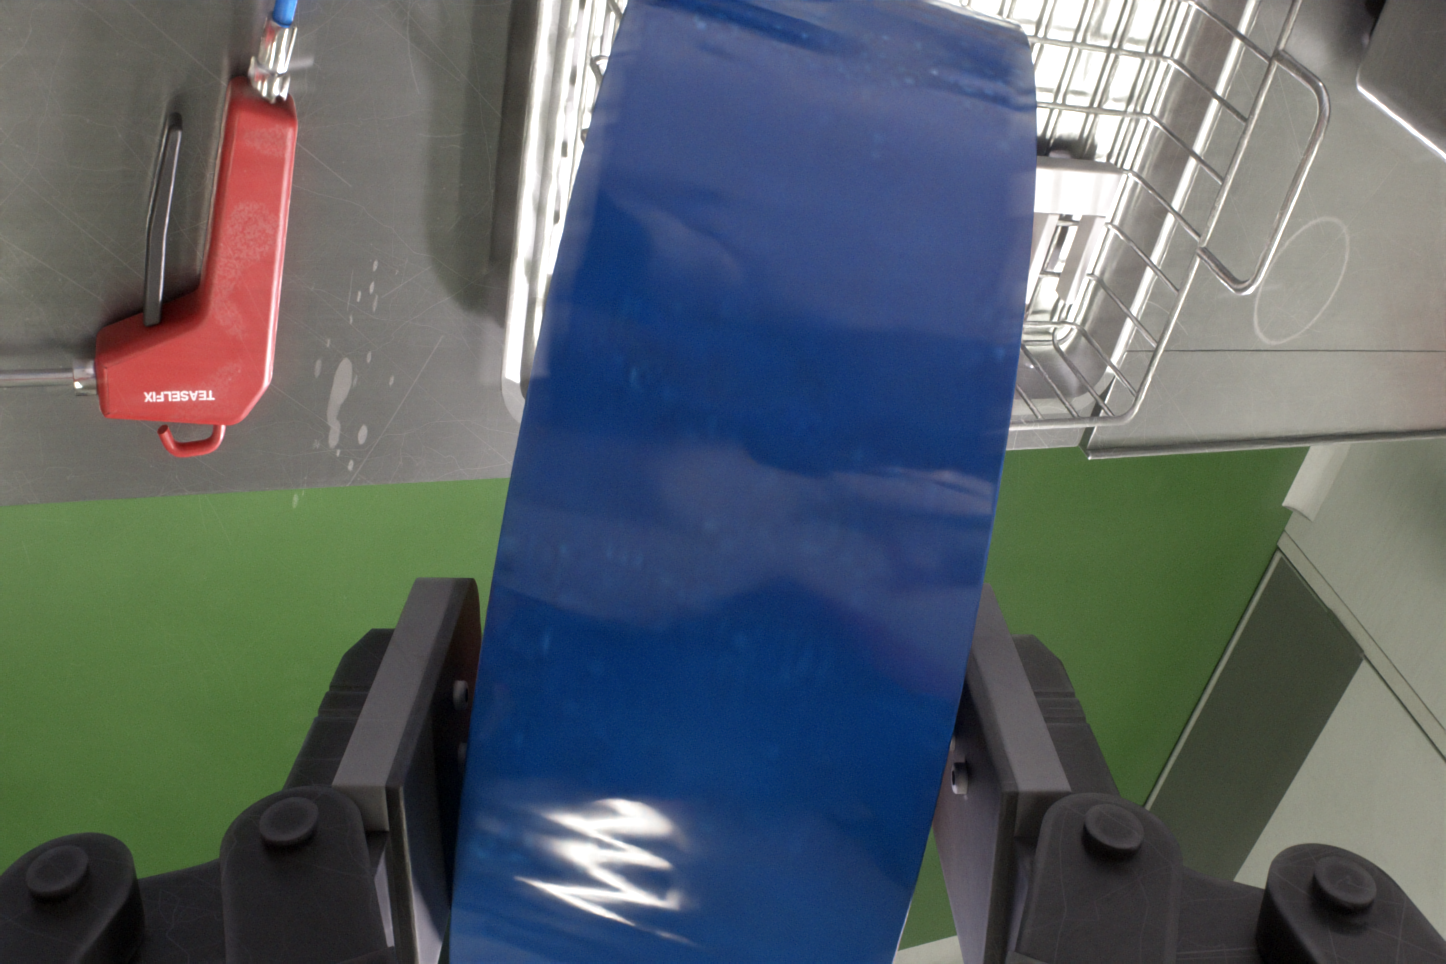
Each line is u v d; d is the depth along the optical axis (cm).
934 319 11.6
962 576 11.3
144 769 179.1
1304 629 262.4
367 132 50.2
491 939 12.8
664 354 11.4
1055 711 12.5
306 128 49.1
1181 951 9.7
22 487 52.4
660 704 11.5
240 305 49.6
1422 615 235.0
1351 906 9.1
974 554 11.3
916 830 11.6
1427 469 232.8
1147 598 259.8
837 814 11.6
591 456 11.3
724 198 11.8
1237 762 281.5
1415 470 235.4
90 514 153.3
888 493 11.3
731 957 12.3
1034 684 12.9
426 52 49.4
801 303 11.6
